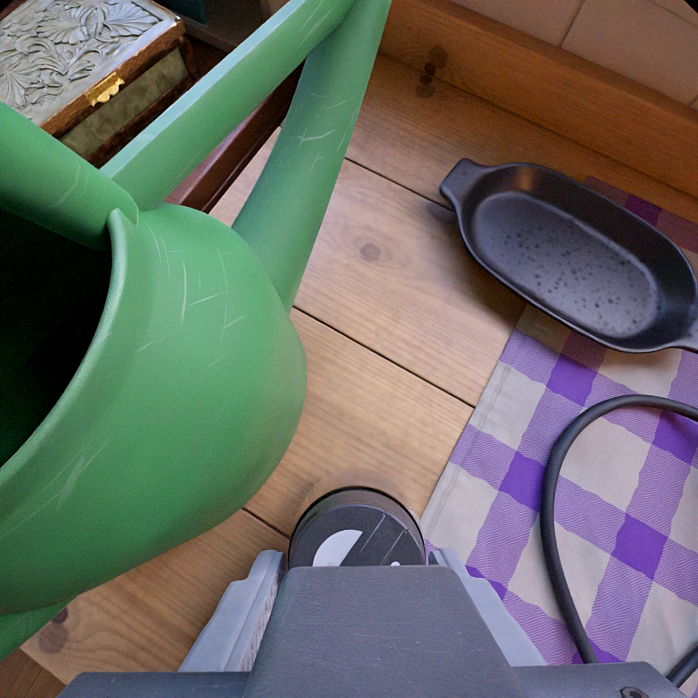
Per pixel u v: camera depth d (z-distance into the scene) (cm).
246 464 14.6
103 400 7.8
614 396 23.3
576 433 21.9
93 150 23.9
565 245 25.2
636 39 23.4
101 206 7.8
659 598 20.5
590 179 27.6
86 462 8.1
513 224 25.6
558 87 25.8
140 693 6.2
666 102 23.9
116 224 7.9
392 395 23.3
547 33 25.7
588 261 25.0
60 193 6.9
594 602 20.4
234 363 11.1
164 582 20.4
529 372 23.6
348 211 26.5
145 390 8.7
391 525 12.9
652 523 21.5
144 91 24.3
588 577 20.7
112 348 7.6
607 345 21.8
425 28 27.0
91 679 6.5
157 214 10.2
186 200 26.9
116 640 19.6
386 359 24.3
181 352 9.4
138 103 24.4
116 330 7.6
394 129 28.5
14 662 90.1
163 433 9.4
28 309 13.9
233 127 11.5
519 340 24.2
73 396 7.0
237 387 11.3
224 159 28.3
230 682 6.5
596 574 20.7
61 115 21.2
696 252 26.2
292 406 18.9
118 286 7.6
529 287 24.4
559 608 20.3
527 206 26.0
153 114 25.6
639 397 22.6
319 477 21.9
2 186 6.1
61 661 19.3
